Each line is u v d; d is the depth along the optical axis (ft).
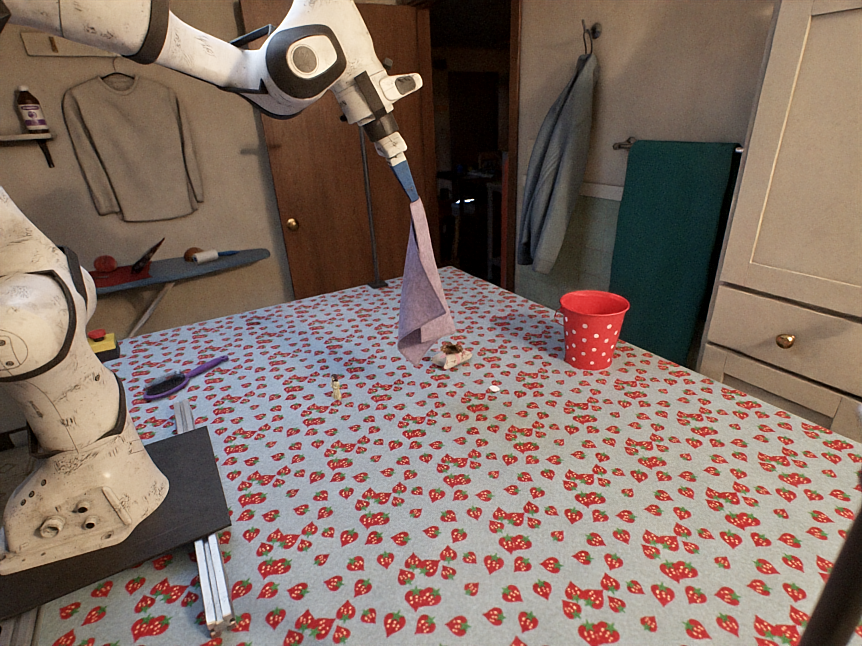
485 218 23.265
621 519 2.365
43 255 1.984
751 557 2.138
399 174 2.558
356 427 3.161
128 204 7.467
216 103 7.768
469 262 16.590
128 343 4.551
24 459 7.659
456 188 27.472
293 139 8.108
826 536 2.222
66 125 6.911
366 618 1.955
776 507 2.392
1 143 6.624
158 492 2.440
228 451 2.988
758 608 1.923
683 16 4.429
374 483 2.672
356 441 3.025
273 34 2.055
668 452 2.803
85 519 2.192
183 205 7.865
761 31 3.928
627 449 2.843
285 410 3.383
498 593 2.031
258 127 8.205
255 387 3.694
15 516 2.101
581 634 1.858
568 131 5.371
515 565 2.152
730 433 2.938
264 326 4.786
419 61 8.732
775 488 2.509
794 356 3.393
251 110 8.061
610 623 1.893
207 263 7.585
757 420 3.045
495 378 3.662
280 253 9.143
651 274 5.080
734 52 4.138
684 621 1.887
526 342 4.204
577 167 5.473
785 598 1.956
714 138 4.462
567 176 5.404
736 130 4.280
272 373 3.888
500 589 2.048
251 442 3.062
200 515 2.352
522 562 2.165
